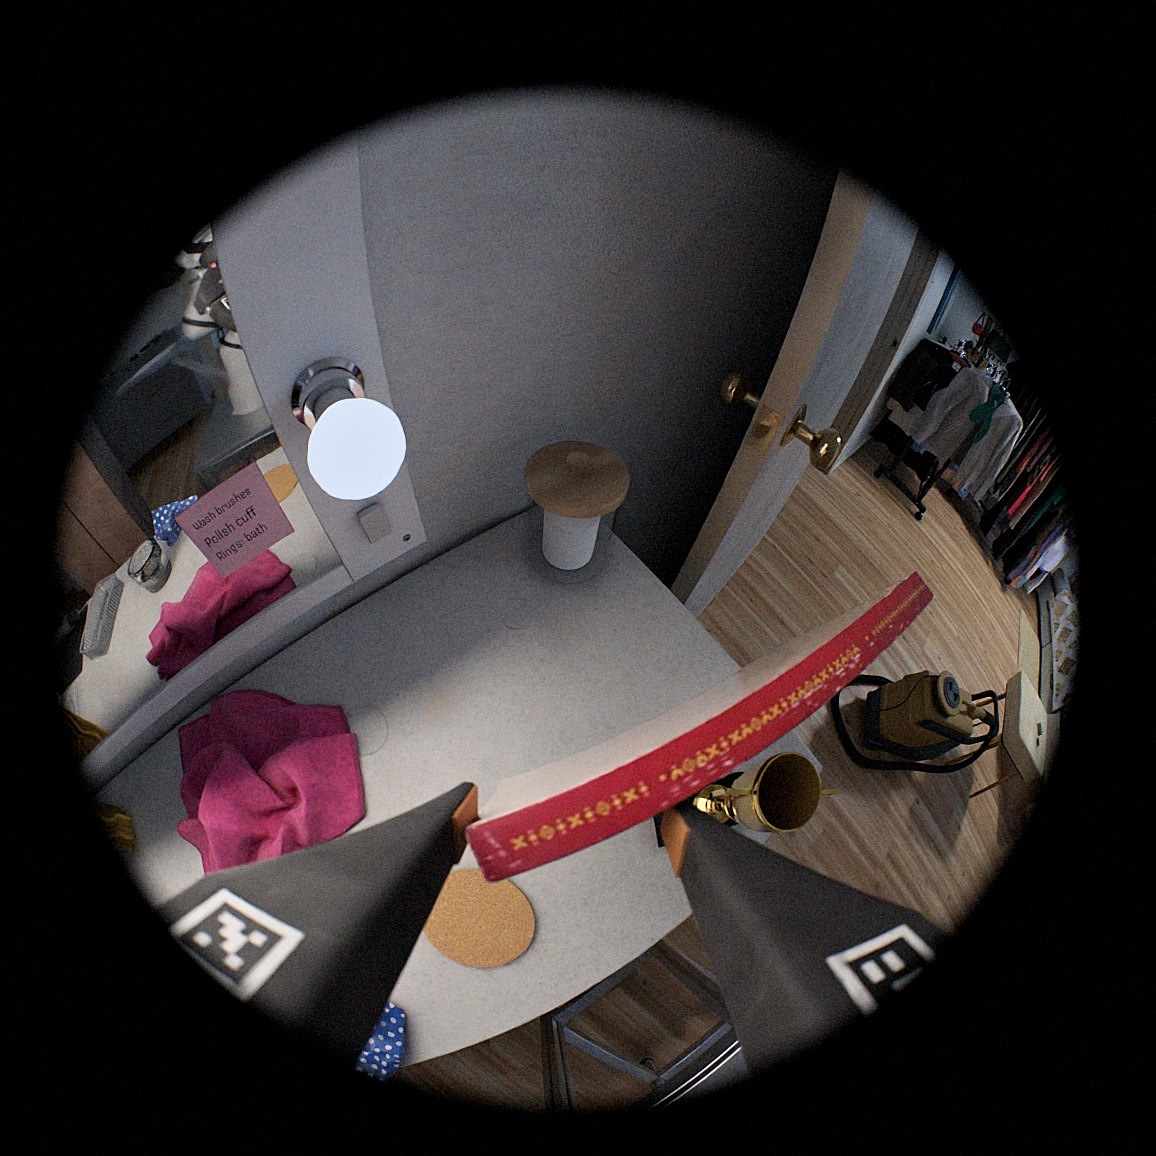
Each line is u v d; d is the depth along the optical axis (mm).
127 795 222
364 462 151
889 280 374
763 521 939
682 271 319
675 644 407
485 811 119
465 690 367
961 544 1787
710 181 216
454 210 167
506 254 221
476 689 368
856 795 989
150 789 241
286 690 344
